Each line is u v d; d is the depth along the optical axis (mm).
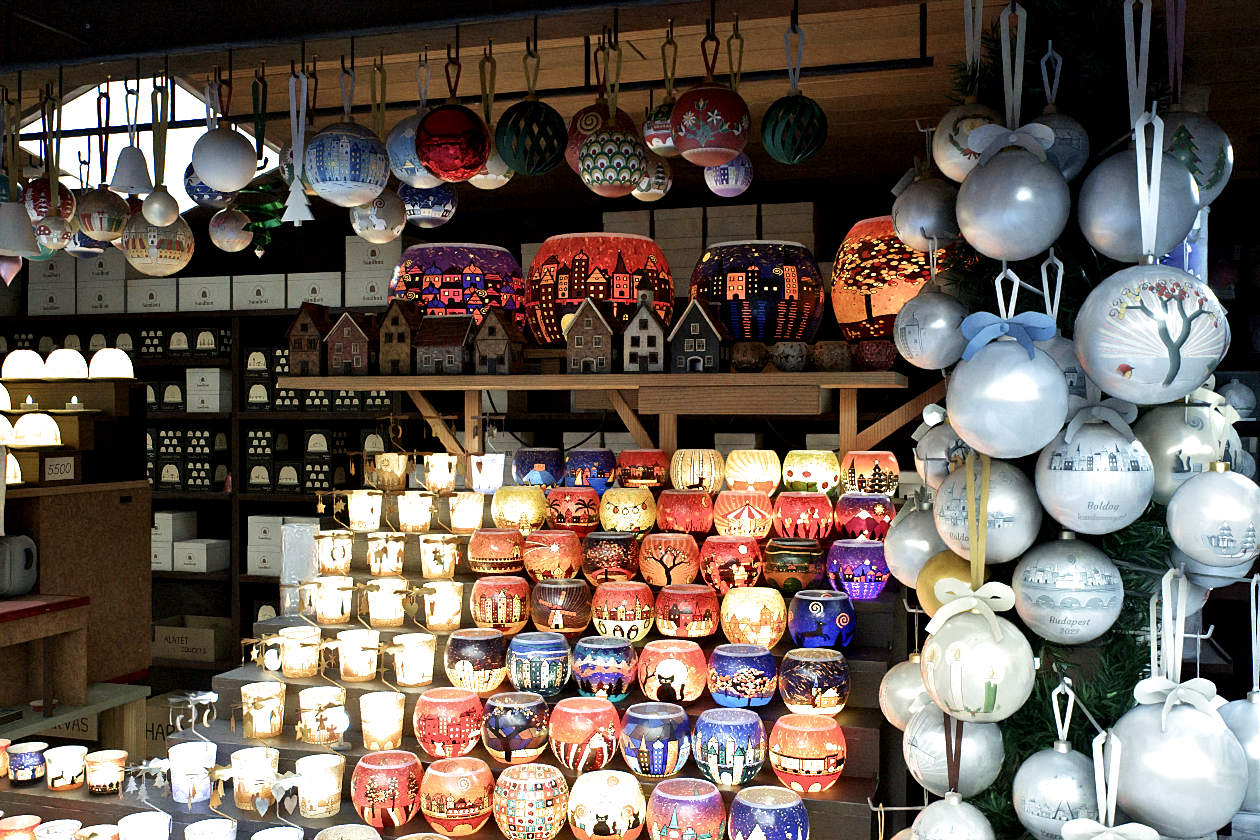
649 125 1347
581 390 2626
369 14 1434
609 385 2205
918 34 2116
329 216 4077
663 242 3535
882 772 1837
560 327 2360
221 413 3974
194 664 4011
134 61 1539
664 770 1745
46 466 2667
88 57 1384
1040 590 1086
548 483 2440
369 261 3829
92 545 2804
